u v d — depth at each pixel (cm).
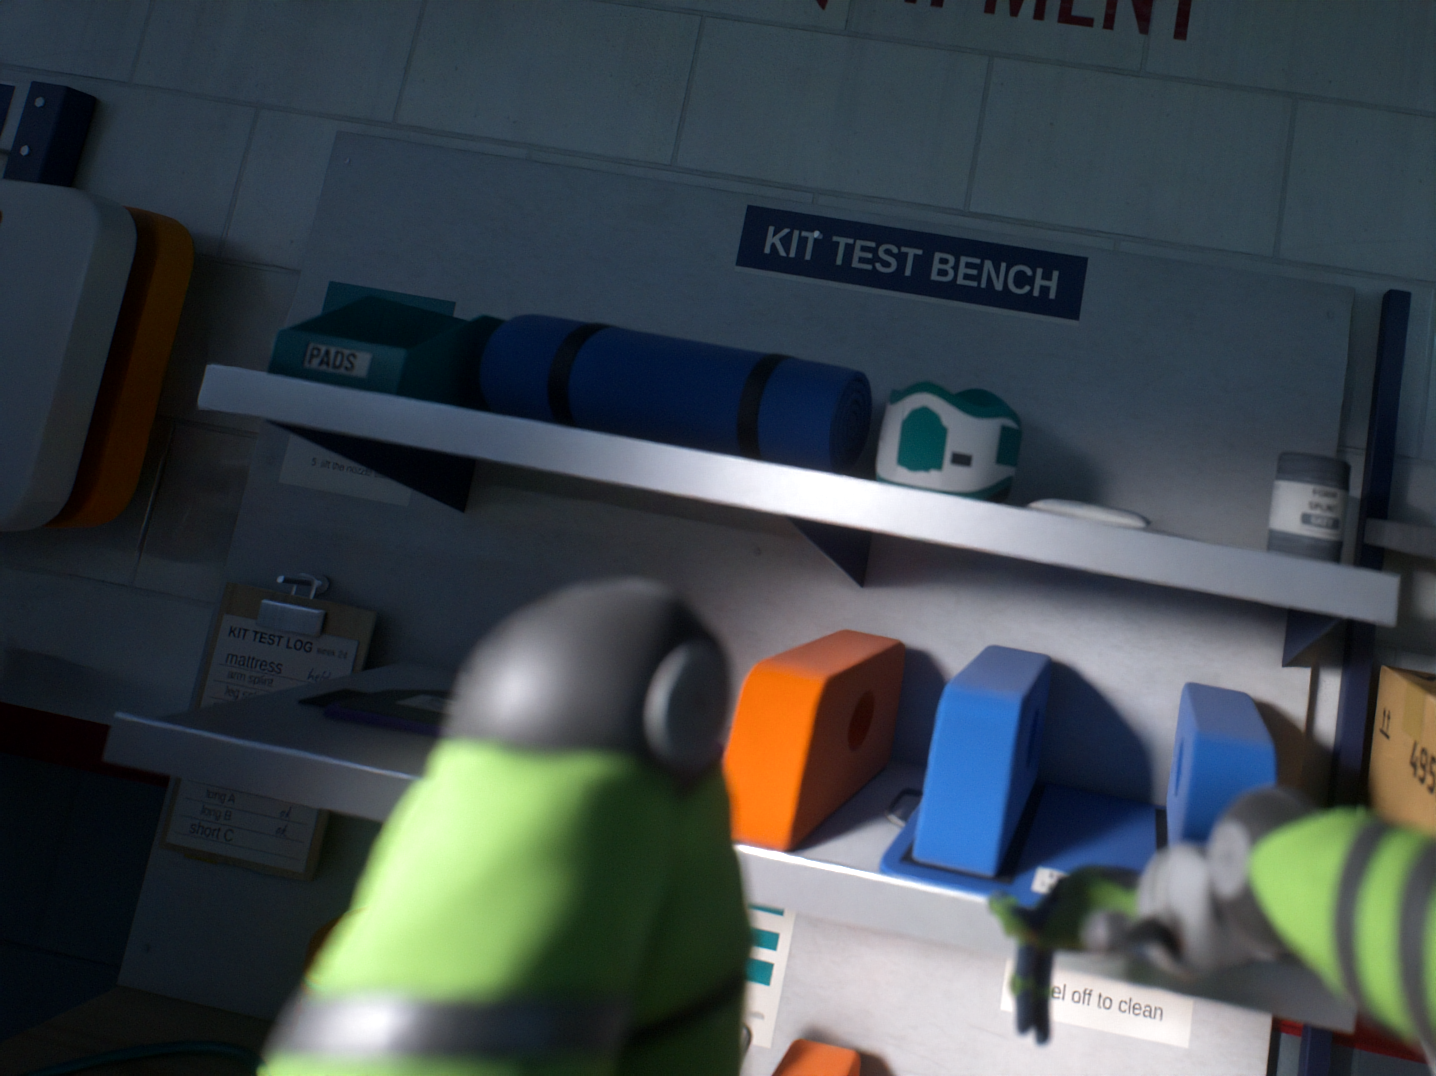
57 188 90.3
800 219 98.7
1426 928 28.2
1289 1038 87.5
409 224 101.3
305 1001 22.3
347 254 101.3
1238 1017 86.0
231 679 93.3
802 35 104.0
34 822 97.2
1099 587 91.9
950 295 96.7
